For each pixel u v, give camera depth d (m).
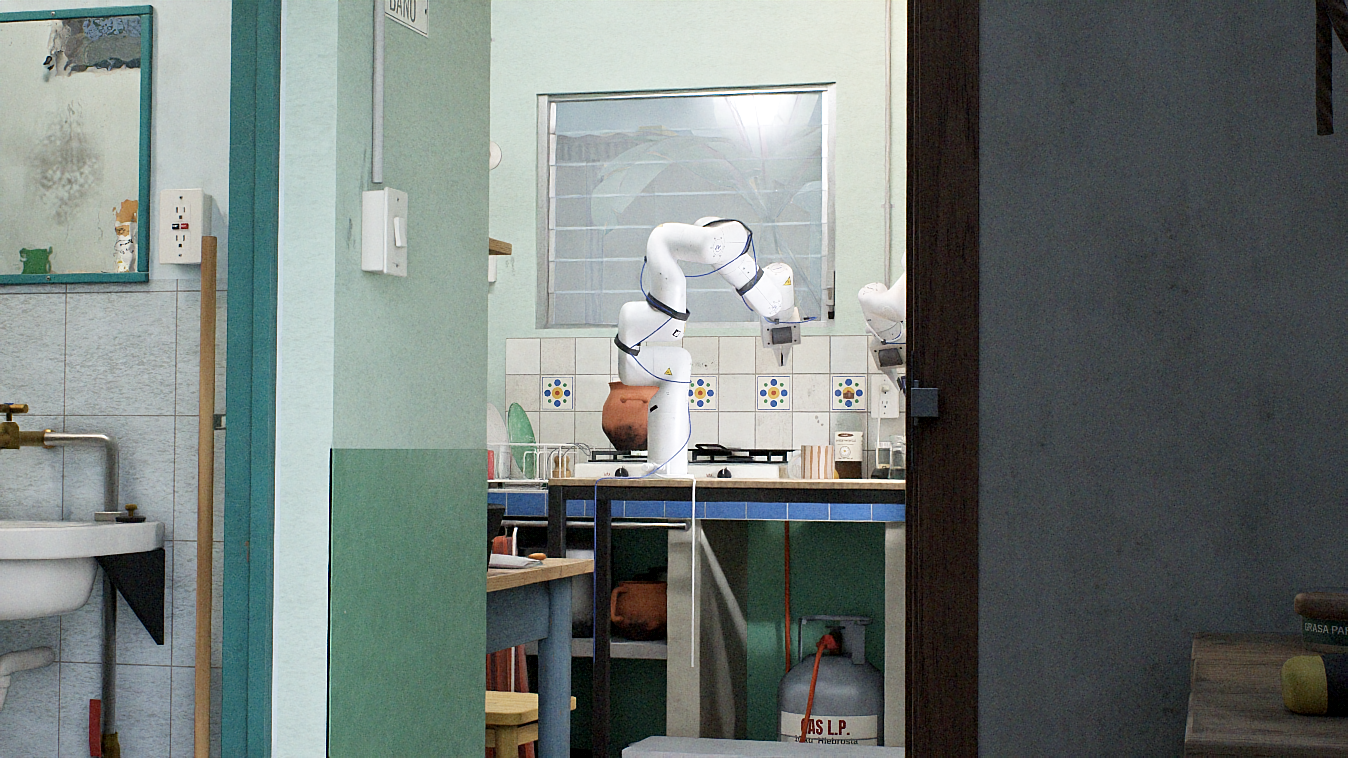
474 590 3.239
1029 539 1.348
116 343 3.309
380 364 2.880
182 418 3.274
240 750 2.727
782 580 5.810
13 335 3.358
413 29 2.994
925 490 1.364
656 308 4.788
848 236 5.798
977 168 1.363
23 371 3.351
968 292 1.361
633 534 5.927
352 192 2.787
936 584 1.360
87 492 3.313
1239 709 0.903
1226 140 1.325
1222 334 1.321
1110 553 1.335
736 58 5.901
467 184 3.218
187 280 3.280
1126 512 1.333
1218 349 1.322
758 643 5.821
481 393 3.278
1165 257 1.332
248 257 2.750
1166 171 1.334
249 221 2.751
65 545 2.984
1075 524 1.341
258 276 2.733
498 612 3.575
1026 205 1.357
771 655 5.810
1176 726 1.320
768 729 5.805
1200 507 1.321
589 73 6.014
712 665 5.423
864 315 5.067
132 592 3.174
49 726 3.315
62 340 3.334
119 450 3.301
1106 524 1.336
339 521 2.738
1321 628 1.161
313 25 2.750
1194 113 1.331
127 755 3.278
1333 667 0.879
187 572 3.262
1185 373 1.326
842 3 5.827
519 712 3.885
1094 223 1.345
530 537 5.979
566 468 5.893
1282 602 1.306
